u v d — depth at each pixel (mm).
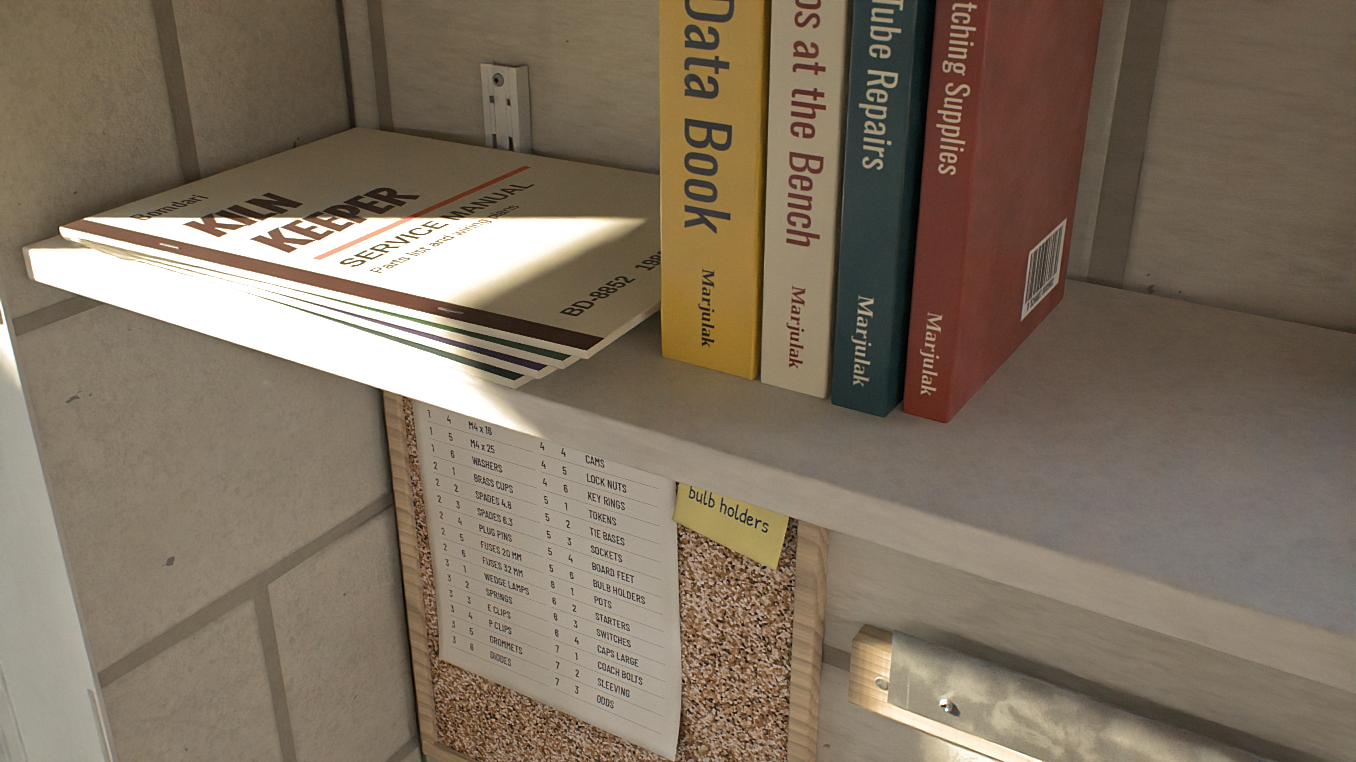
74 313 686
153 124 699
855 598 750
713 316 496
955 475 432
